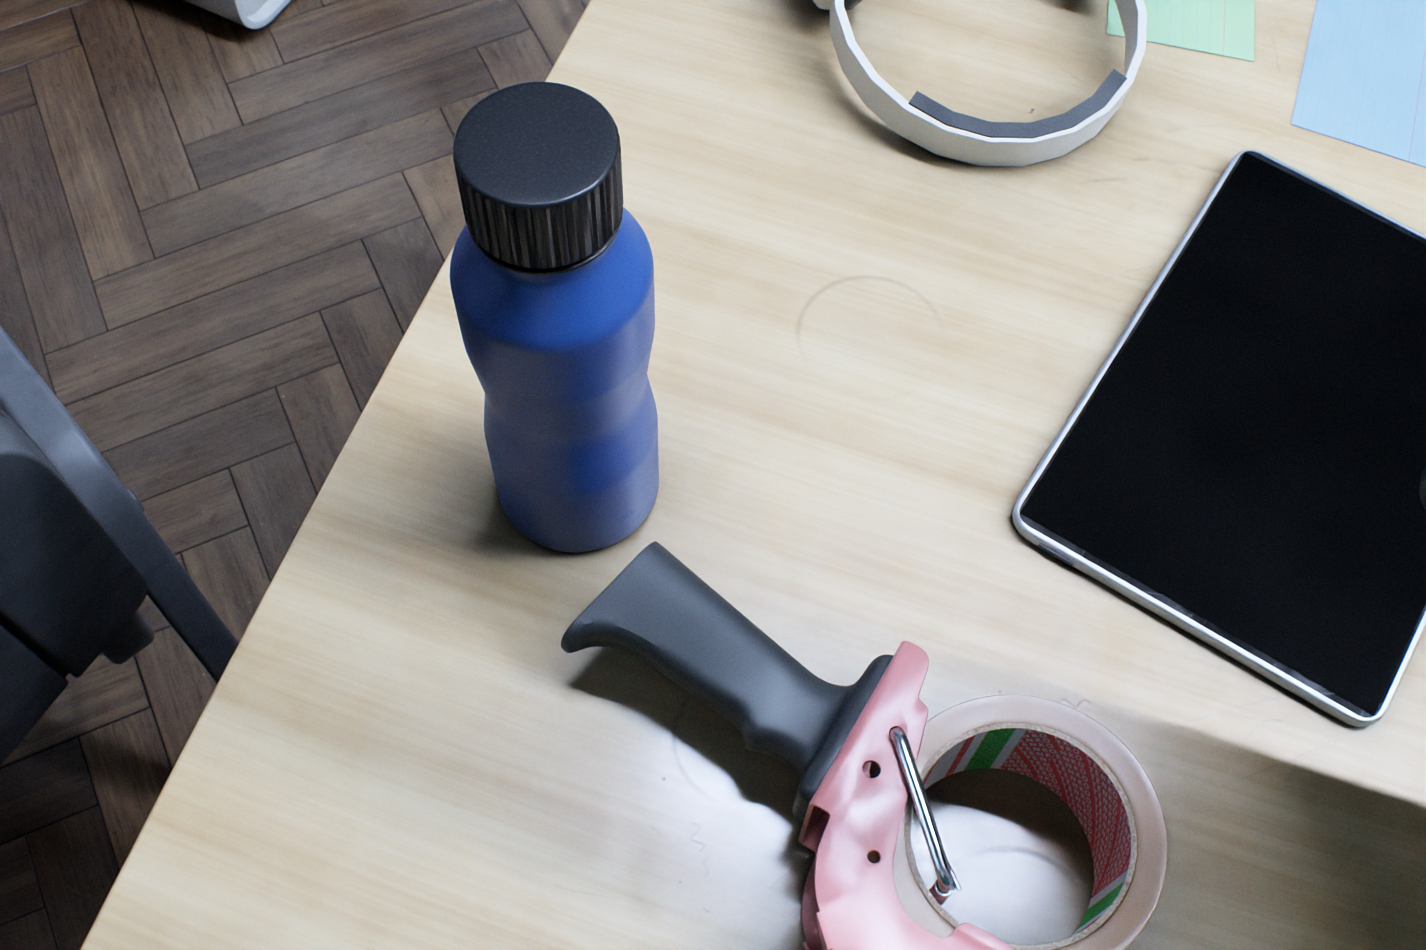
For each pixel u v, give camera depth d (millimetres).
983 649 588
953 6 751
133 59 1704
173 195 1610
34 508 635
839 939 474
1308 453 623
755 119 713
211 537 1418
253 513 1431
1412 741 572
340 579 597
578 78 723
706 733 570
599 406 506
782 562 604
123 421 1476
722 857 547
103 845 1276
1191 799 560
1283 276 666
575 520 574
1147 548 601
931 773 526
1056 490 613
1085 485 614
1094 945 479
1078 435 625
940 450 630
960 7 751
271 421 1479
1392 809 559
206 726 567
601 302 465
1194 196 697
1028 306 665
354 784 557
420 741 566
